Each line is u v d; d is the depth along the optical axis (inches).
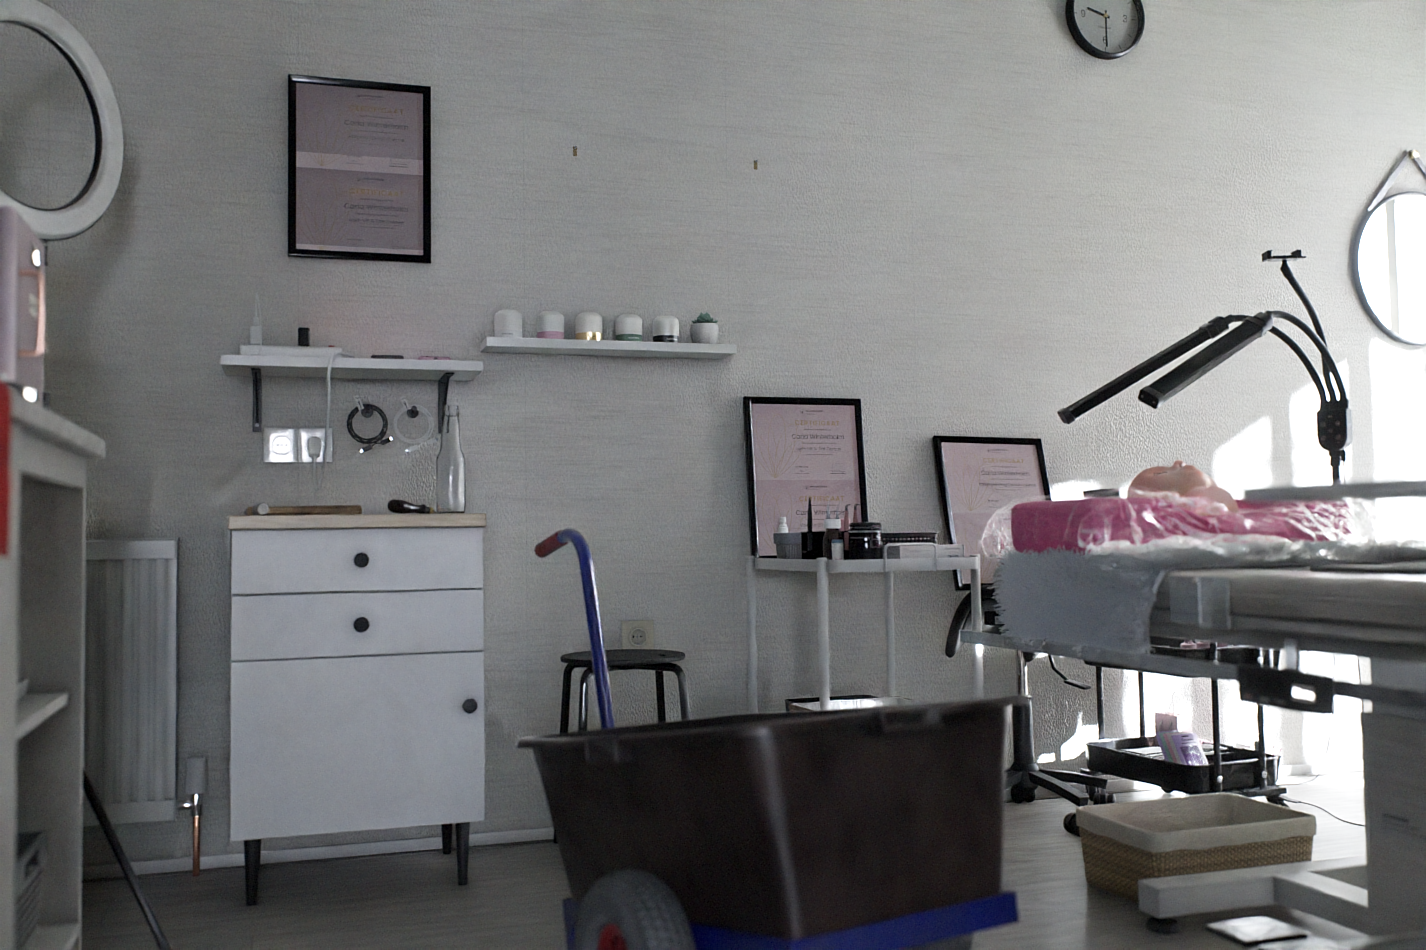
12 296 75.37
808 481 133.66
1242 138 154.08
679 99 132.97
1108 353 146.82
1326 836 121.07
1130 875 100.45
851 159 138.46
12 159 113.93
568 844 83.03
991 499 138.75
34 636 83.51
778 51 136.60
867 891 66.11
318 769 103.66
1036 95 145.83
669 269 131.64
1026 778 129.44
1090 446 145.43
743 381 133.38
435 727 106.59
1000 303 142.97
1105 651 91.31
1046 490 140.88
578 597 126.96
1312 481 154.40
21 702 78.71
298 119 120.93
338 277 121.76
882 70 140.16
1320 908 90.93
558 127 128.96
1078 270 146.22
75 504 84.65
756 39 135.91
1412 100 162.27
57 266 114.55
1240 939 72.42
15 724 60.01
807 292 136.08
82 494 84.81
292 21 121.78
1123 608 90.32
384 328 122.77
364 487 121.42
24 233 77.98
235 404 118.39
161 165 117.60
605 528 128.16
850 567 111.03
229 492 117.82
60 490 84.43
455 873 112.49
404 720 105.87
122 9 117.34
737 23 135.37
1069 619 96.22
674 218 132.10
